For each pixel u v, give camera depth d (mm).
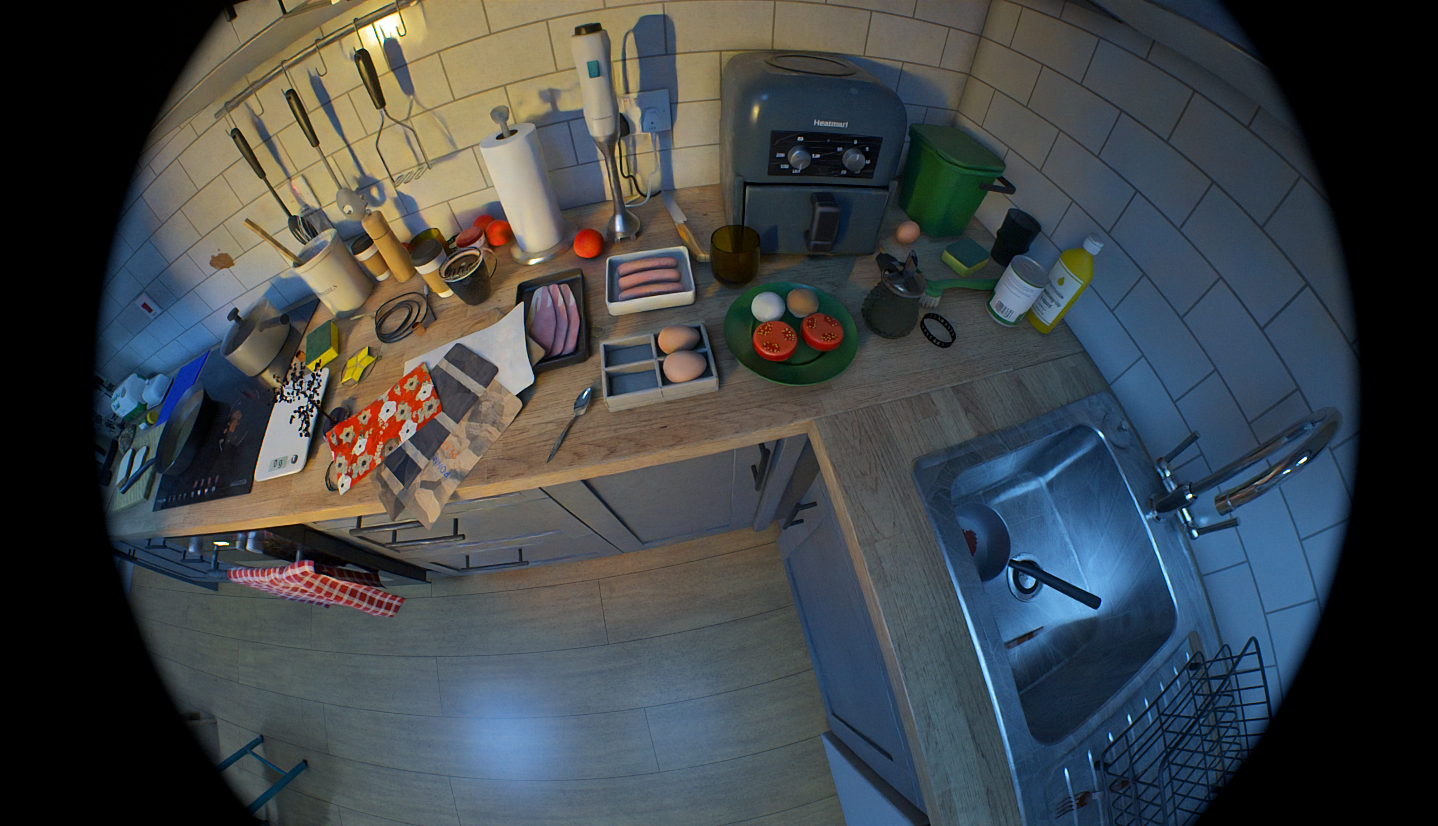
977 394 539
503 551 880
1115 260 485
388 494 441
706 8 501
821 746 934
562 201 765
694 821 799
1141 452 475
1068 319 624
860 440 500
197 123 242
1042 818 222
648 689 1034
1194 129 260
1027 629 494
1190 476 389
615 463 489
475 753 854
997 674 334
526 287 639
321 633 970
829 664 810
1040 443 508
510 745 890
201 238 405
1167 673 287
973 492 626
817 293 616
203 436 447
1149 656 311
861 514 449
